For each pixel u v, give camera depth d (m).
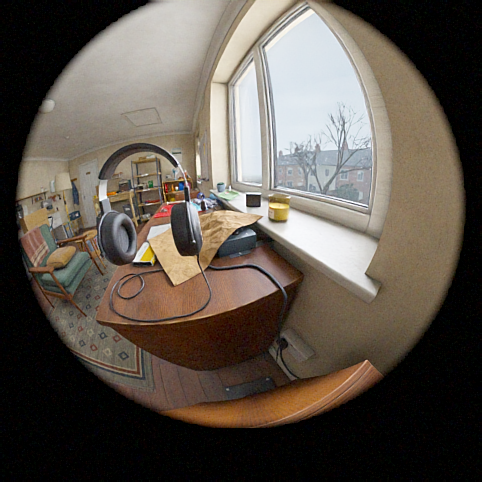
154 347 0.137
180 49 0.488
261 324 0.254
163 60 0.561
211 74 0.860
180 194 1.123
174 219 0.154
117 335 0.329
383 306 0.078
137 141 2.487
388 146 0.150
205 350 0.206
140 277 0.211
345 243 0.227
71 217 1.520
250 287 0.218
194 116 2.161
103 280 0.810
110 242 0.111
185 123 2.456
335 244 0.232
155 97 1.180
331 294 0.191
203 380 0.242
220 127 1.071
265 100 0.551
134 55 0.317
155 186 3.019
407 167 0.064
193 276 0.245
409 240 0.066
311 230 0.311
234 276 0.249
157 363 0.273
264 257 0.310
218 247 0.293
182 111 1.855
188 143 3.109
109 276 0.911
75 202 1.742
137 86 0.788
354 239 0.234
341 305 0.162
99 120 0.993
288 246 0.271
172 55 0.535
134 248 0.170
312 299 0.241
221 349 0.234
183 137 3.007
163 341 0.143
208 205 0.798
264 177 0.701
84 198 1.986
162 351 0.150
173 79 0.927
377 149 0.182
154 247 0.314
